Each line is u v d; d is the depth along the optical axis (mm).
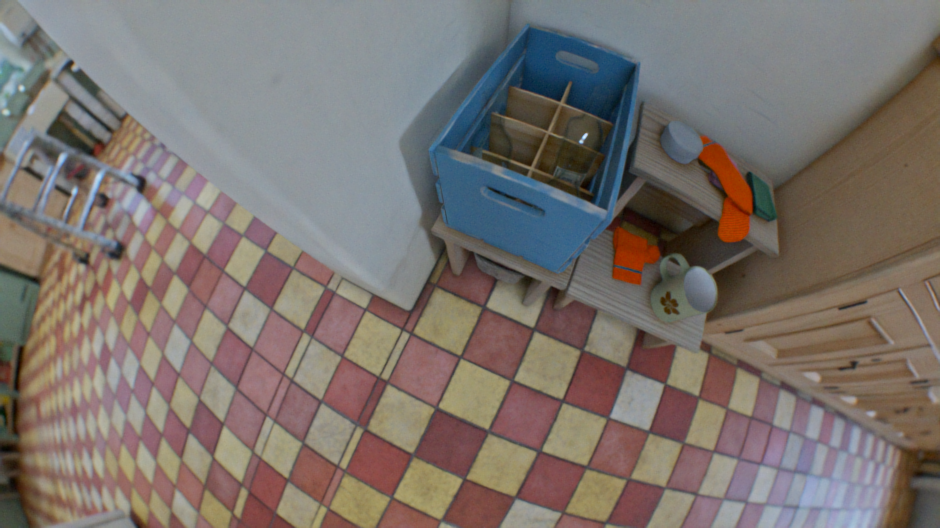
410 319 795
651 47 406
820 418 604
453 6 301
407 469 670
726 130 459
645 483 631
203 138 131
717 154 415
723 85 380
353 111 255
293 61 161
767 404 663
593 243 620
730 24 272
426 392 734
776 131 373
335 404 721
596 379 735
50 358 669
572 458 669
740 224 389
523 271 526
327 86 207
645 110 471
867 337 265
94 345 732
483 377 745
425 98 372
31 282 734
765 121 375
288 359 758
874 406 379
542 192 319
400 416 714
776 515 504
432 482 657
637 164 427
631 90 392
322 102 212
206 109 119
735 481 590
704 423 670
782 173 435
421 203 540
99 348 730
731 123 437
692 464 632
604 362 748
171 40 75
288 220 255
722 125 456
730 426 657
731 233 402
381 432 699
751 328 529
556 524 609
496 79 422
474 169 337
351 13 179
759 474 582
